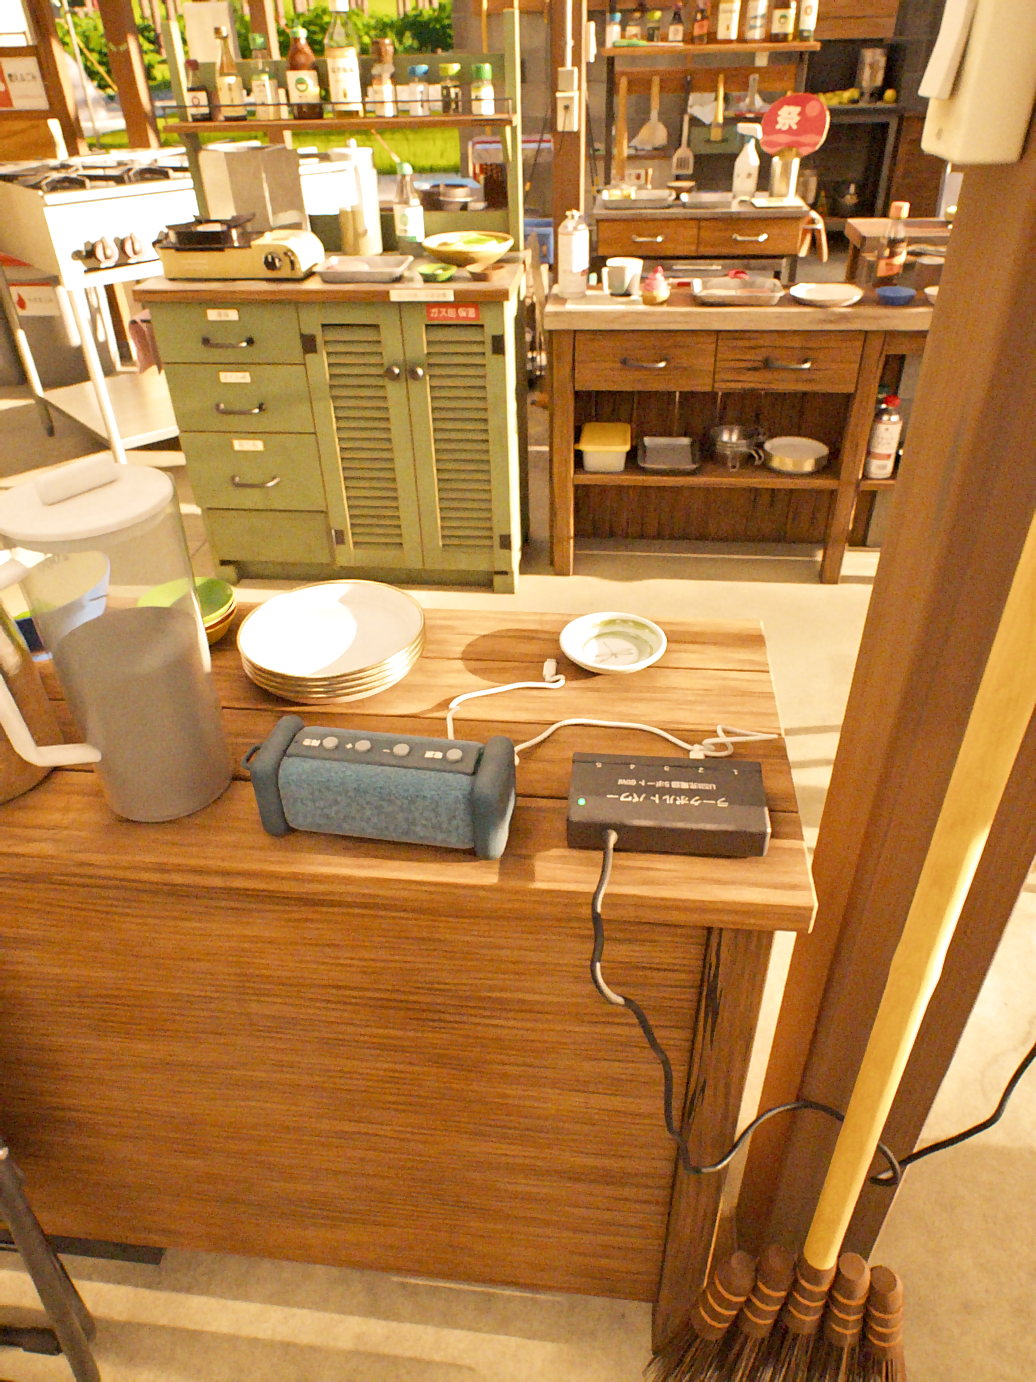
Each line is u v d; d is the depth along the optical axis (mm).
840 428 2538
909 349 2181
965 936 699
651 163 5918
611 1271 990
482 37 6096
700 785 670
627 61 6081
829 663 2232
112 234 2813
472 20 6049
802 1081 833
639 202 3353
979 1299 1116
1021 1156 1255
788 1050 894
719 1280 827
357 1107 860
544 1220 943
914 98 6019
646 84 3462
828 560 2500
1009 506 507
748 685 822
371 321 2147
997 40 412
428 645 890
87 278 2816
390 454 2333
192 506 3087
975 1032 1410
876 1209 934
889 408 2298
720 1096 767
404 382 2219
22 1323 1122
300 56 2135
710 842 644
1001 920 685
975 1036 1405
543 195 6586
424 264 2272
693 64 6050
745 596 2504
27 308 4000
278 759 651
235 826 692
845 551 2481
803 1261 789
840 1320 823
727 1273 814
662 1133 827
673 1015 729
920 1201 1211
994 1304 1111
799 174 5985
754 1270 813
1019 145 434
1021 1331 1088
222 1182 975
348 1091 846
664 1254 952
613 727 782
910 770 616
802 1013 838
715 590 2535
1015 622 430
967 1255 1156
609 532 2794
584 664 817
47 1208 1060
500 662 863
